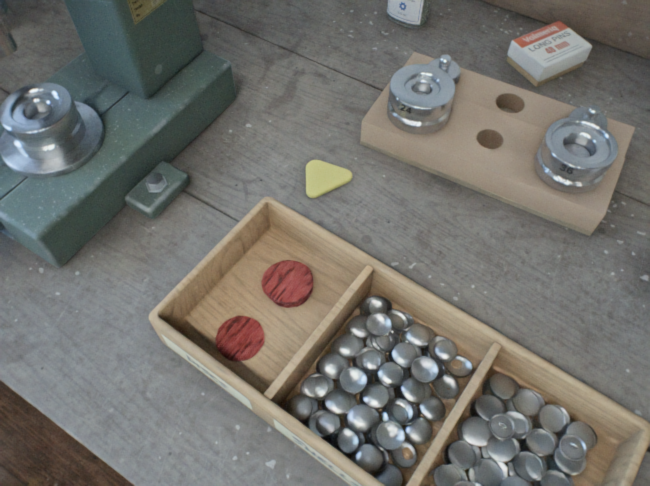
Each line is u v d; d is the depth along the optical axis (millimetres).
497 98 525
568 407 382
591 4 573
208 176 505
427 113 469
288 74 576
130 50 451
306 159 515
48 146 441
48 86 450
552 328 424
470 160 473
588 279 446
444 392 392
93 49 481
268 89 564
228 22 622
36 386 403
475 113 502
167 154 502
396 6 600
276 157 516
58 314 433
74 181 445
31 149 440
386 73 576
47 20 625
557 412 378
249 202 489
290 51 598
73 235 448
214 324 421
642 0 545
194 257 460
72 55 594
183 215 482
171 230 474
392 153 511
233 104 553
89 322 430
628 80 567
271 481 368
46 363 412
